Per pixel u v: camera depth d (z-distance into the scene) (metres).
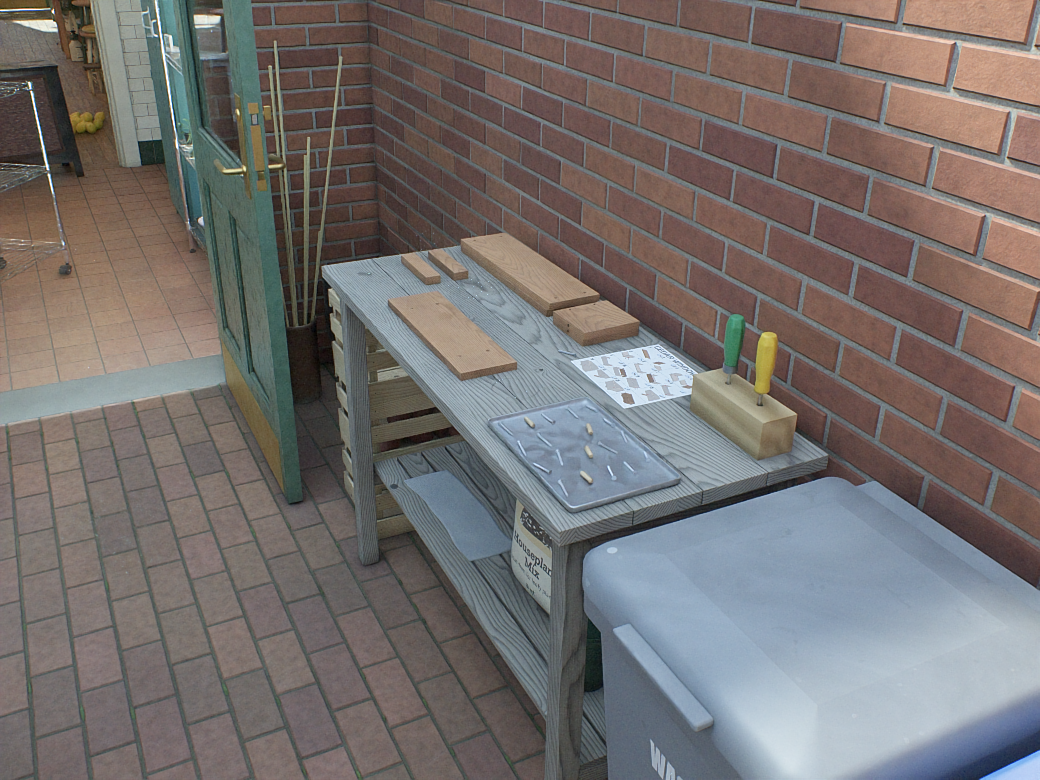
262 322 2.795
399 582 2.675
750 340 1.841
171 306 4.331
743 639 1.192
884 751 1.060
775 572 1.306
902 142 1.438
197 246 5.019
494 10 2.519
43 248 4.960
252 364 3.164
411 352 1.972
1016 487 1.379
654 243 2.066
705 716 1.129
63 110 5.970
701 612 1.238
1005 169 1.298
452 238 3.085
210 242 3.363
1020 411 1.346
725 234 1.848
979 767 1.143
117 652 2.427
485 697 2.308
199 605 2.588
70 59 9.700
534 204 2.527
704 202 1.886
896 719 1.093
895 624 1.219
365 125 3.538
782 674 1.140
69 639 2.468
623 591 1.295
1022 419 1.346
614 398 1.809
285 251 3.594
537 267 2.316
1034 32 1.230
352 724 2.231
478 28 2.622
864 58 1.470
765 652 1.171
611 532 1.551
